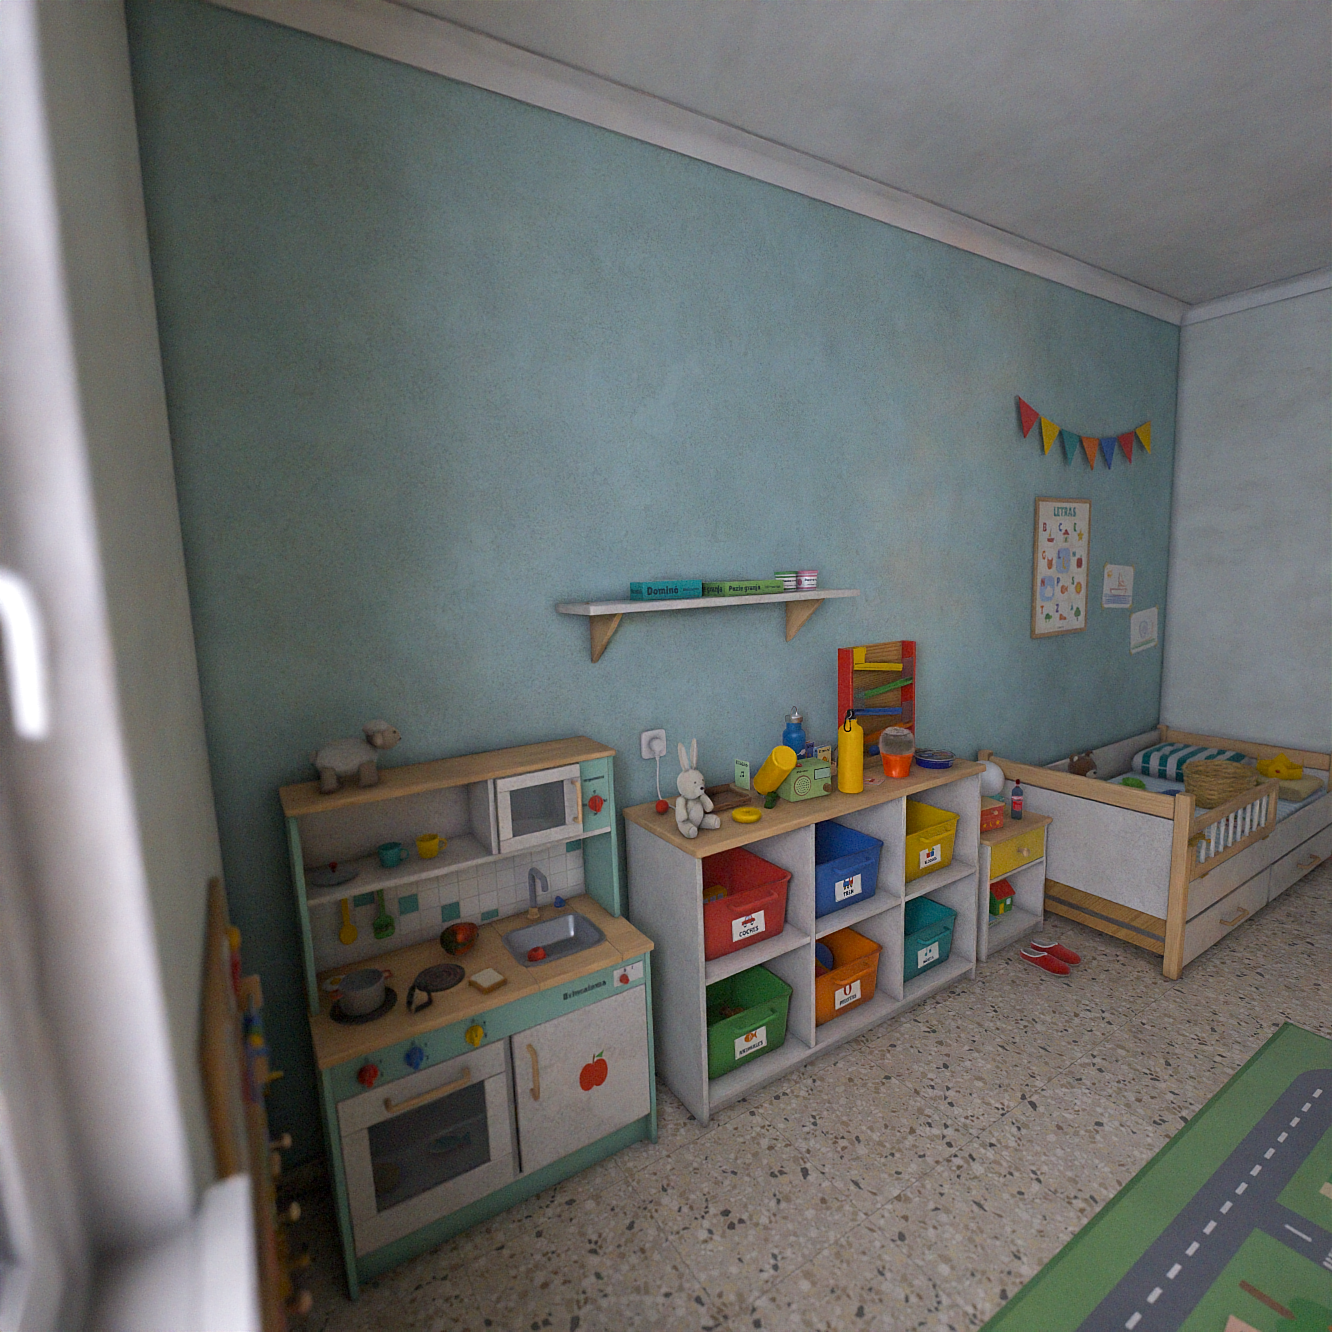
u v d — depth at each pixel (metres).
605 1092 1.680
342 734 1.620
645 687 2.046
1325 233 2.689
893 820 2.160
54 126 0.460
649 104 1.822
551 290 1.784
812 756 2.314
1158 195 2.379
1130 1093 1.873
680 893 1.803
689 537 2.078
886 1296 1.375
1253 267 3.009
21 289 0.427
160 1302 0.464
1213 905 2.487
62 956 0.469
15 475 0.434
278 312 1.472
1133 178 2.267
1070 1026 2.157
